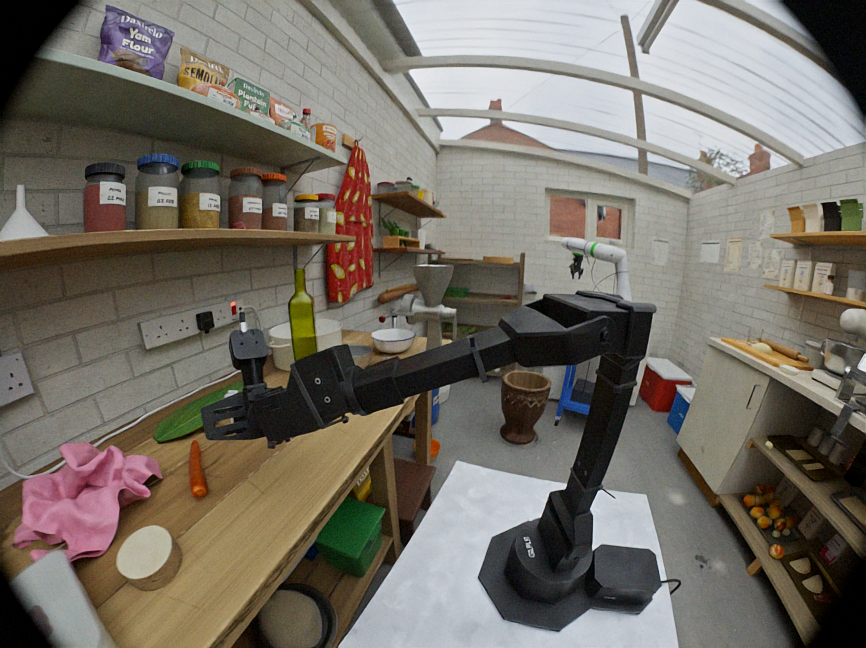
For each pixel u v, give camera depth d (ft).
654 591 0.740
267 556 0.788
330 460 1.421
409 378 0.710
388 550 2.961
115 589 0.406
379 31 3.249
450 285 9.812
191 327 1.909
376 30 3.214
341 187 3.689
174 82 1.176
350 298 4.738
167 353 1.760
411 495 3.397
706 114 2.598
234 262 2.381
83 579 0.358
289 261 3.186
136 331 1.468
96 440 1.086
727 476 2.890
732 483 2.872
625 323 0.581
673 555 2.559
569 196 7.994
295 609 1.517
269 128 1.708
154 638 0.335
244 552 0.777
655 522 3.244
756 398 2.583
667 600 0.761
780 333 3.150
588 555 0.962
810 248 2.238
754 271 3.896
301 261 3.406
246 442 1.468
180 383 1.893
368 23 3.008
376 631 0.834
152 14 0.681
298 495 1.139
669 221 6.867
